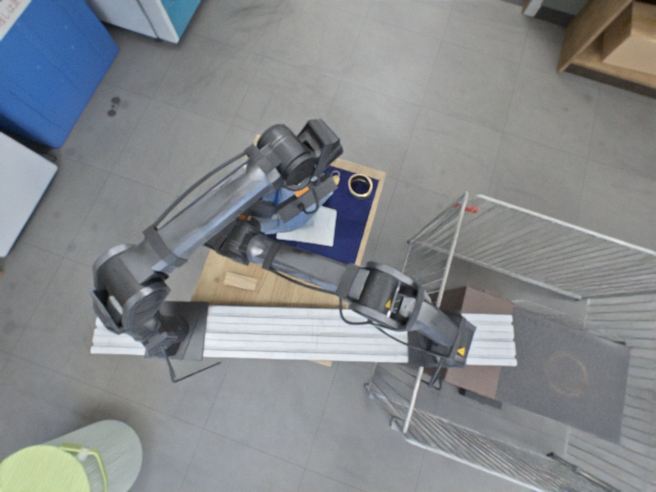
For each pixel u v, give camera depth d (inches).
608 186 67.23
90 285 60.07
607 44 69.16
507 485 54.19
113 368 56.89
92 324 58.49
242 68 71.66
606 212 65.89
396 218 64.51
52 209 63.23
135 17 65.74
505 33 75.58
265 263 23.23
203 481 53.26
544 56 74.35
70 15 59.10
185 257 18.22
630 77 68.87
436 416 53.73
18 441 53.94
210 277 35.10
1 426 54.39
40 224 62.49
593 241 64.40
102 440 47.52
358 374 57.64
